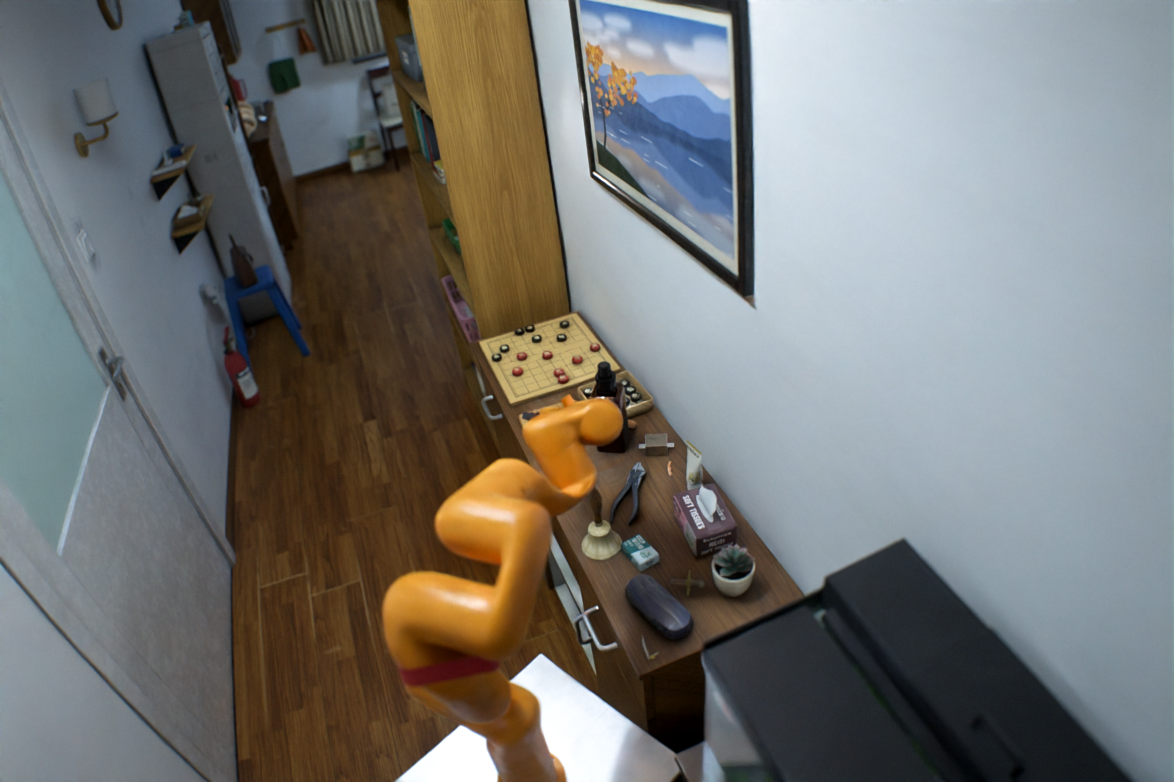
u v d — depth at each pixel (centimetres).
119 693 139.6
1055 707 66.4
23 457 136.7
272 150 477.0
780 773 71.9
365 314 410.4
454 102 185.9
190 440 257.6
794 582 131.5
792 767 72.0
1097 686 65.0
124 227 242.4
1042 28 51.5
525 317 228.8
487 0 174.4
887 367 89.6
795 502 126.0
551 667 139.9
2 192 153.8
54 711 113.8
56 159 188.9
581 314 227.4
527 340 210.6
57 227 178.1
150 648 166.2
